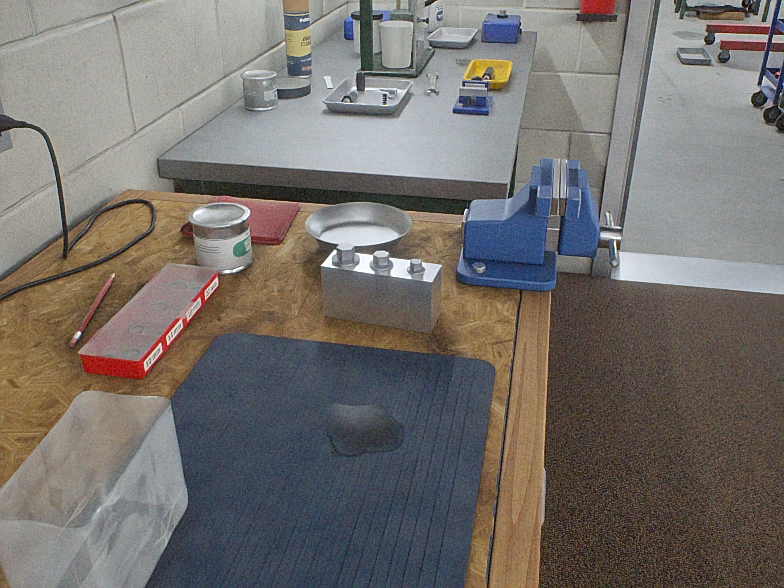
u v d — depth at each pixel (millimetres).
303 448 703
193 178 1421
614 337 2542
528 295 962
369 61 1956
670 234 3254
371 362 826
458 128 1574
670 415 2181
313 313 924
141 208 1208
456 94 1809
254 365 822
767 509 1862
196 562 589
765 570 1701
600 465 1999
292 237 1113
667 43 6751
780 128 4510
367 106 1649
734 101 5088
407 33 1951
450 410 753
